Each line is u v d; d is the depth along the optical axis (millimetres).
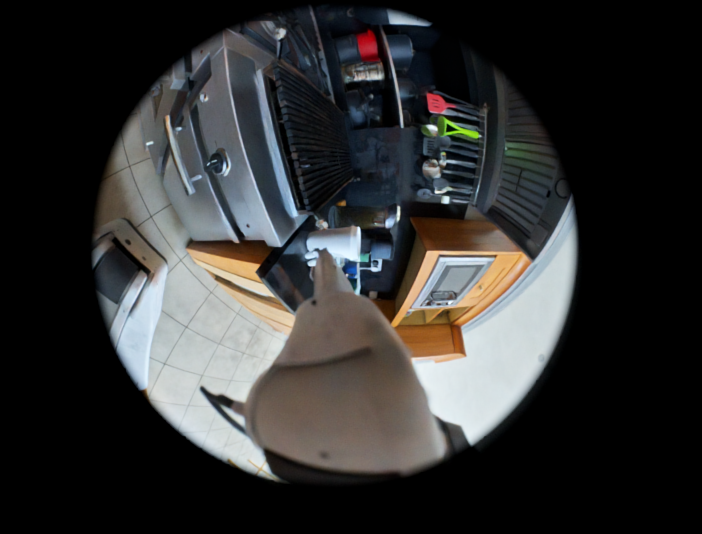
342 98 391
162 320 261
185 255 486
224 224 261
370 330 58
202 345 465
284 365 56
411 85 292
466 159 386
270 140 170
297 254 298
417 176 561
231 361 643
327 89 323
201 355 425
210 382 376
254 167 154
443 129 295
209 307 612
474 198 438
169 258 377
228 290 581
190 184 165
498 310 778
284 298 246
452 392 854
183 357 294
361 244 719
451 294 596
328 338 61
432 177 484
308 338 67
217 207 227
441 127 300
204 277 612
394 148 508
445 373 1350
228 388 485
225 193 212
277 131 171
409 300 727
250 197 179
